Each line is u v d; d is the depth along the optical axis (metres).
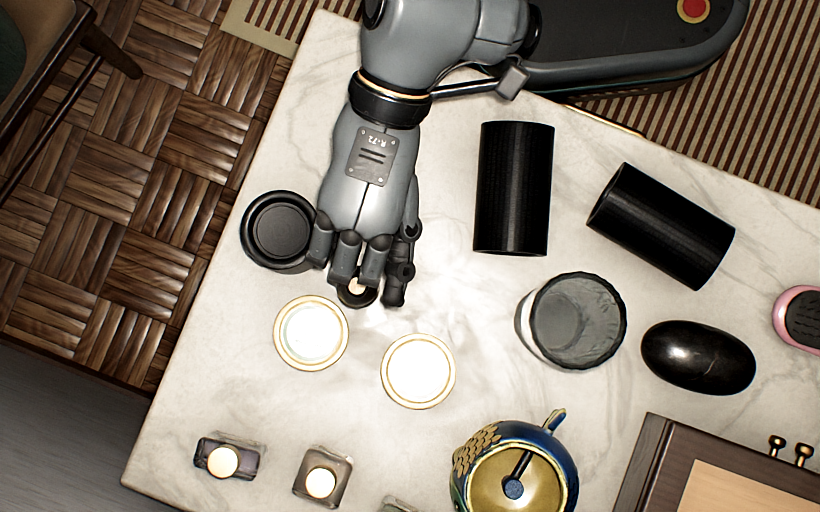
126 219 2.148
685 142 2.162
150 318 2.139
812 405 1.275
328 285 1.276
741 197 1.287
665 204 1.218
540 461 1.249
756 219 1.286
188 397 1.268
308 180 1.282
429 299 1.277
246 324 1.273
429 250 1.280
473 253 1.280
